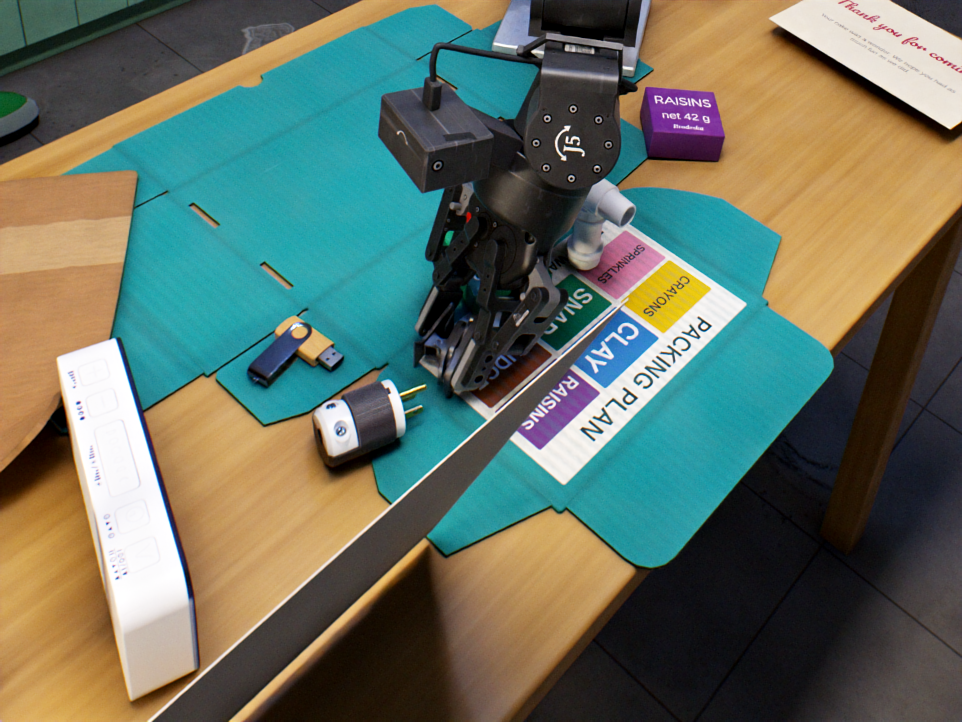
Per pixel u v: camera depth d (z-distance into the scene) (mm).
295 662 679
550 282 781
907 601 1583
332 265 915
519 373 851
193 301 873
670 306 920
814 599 1568
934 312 1405
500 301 800
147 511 651
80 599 696
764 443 828
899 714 1466
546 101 705
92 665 668
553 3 748
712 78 1179
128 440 687
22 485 749
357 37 1161
